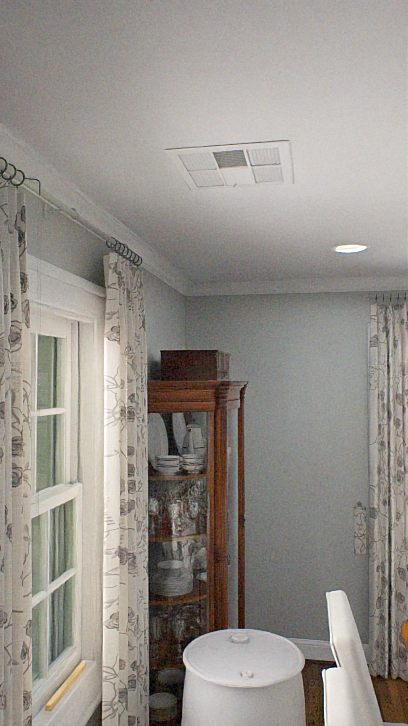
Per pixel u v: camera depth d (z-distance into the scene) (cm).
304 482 379.9
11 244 145.6
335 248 289.9
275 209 225.5
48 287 187.8
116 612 213.4
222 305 394.1
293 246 287.2
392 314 365.5
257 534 384.4
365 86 131.6
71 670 218.3
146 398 252.5
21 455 143.2
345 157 173.2
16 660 141.2
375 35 112.2
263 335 388.2
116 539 214.7
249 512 385.9
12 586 141.8
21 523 142.6
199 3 102.7
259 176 188.9
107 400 216.0
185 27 109.7
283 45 115.5
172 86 131.6
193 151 167.2
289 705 211.0
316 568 376.6
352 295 378.4
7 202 142.2
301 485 380.2
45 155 171.7
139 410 242.6
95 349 231.4
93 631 227.5
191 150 166.5
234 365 391.1
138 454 241.6
